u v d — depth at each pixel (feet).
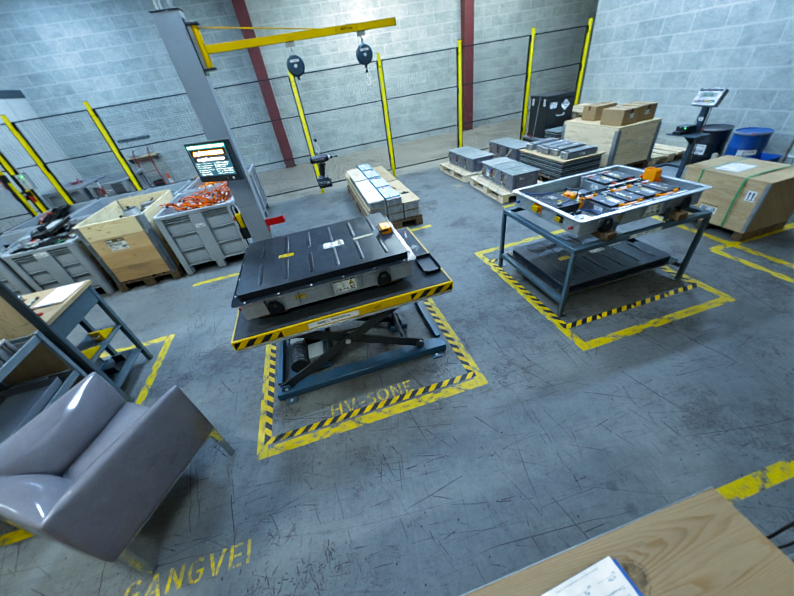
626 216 7.858
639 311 8.694
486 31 29.606
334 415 7.376
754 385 6.541
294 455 6.716
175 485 6.551
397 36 27.989
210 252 14.187
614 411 6.512
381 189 15.678
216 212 13.410
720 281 9.208
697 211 8.458
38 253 12.468
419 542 5.190
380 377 8.098
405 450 6.466
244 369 9.030
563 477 5.663
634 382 6.980
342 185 23.009
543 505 5.363
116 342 11.001
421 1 27.103
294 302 6.631
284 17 25.328
